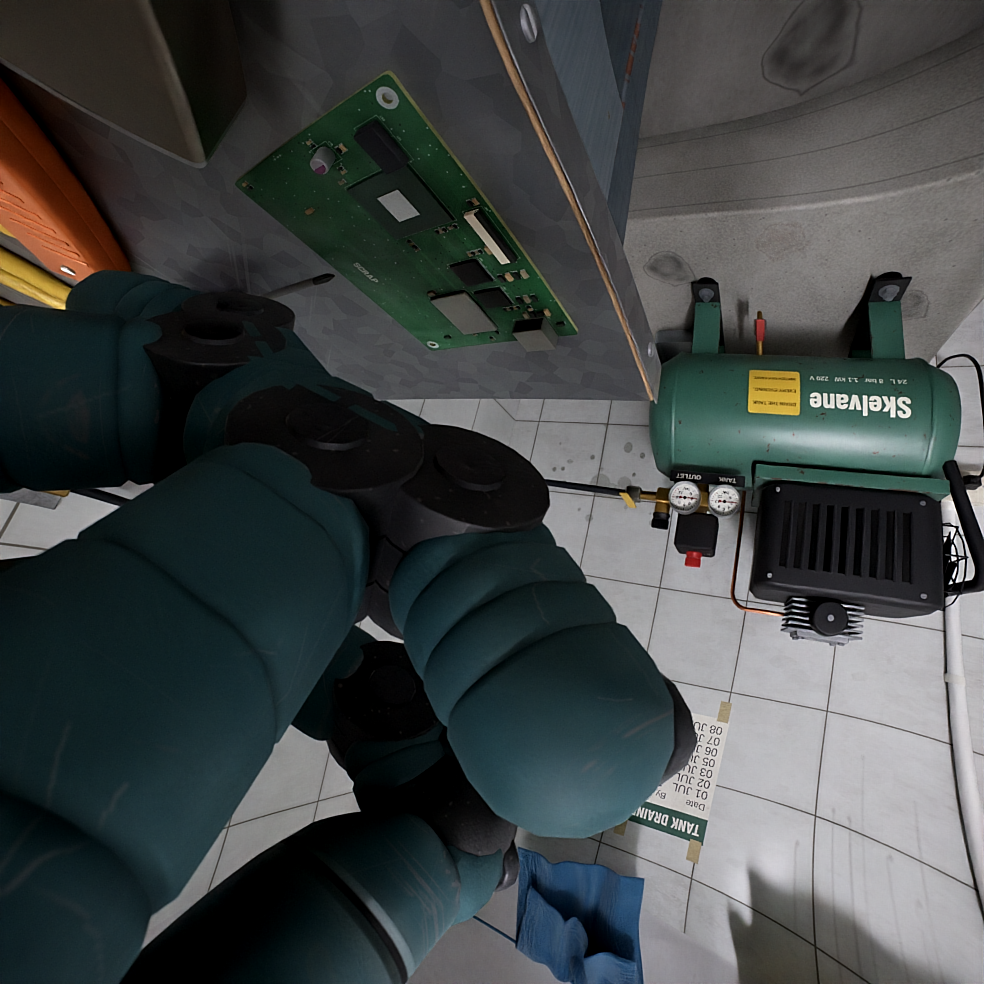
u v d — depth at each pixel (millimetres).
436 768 54
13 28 80
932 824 680
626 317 171
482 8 79
